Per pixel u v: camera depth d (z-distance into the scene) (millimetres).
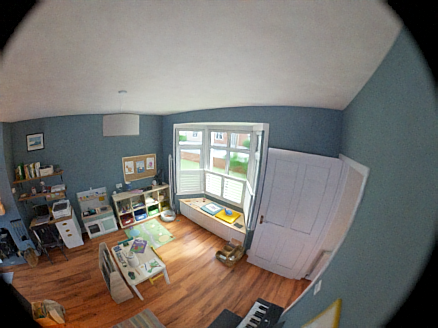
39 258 897
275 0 196
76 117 1845
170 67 742
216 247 2477
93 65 507
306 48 393
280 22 290
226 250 2389
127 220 2736
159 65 698
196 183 3521
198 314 1129
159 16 290
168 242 2507
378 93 303
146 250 1687
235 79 942
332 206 1241
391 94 199
